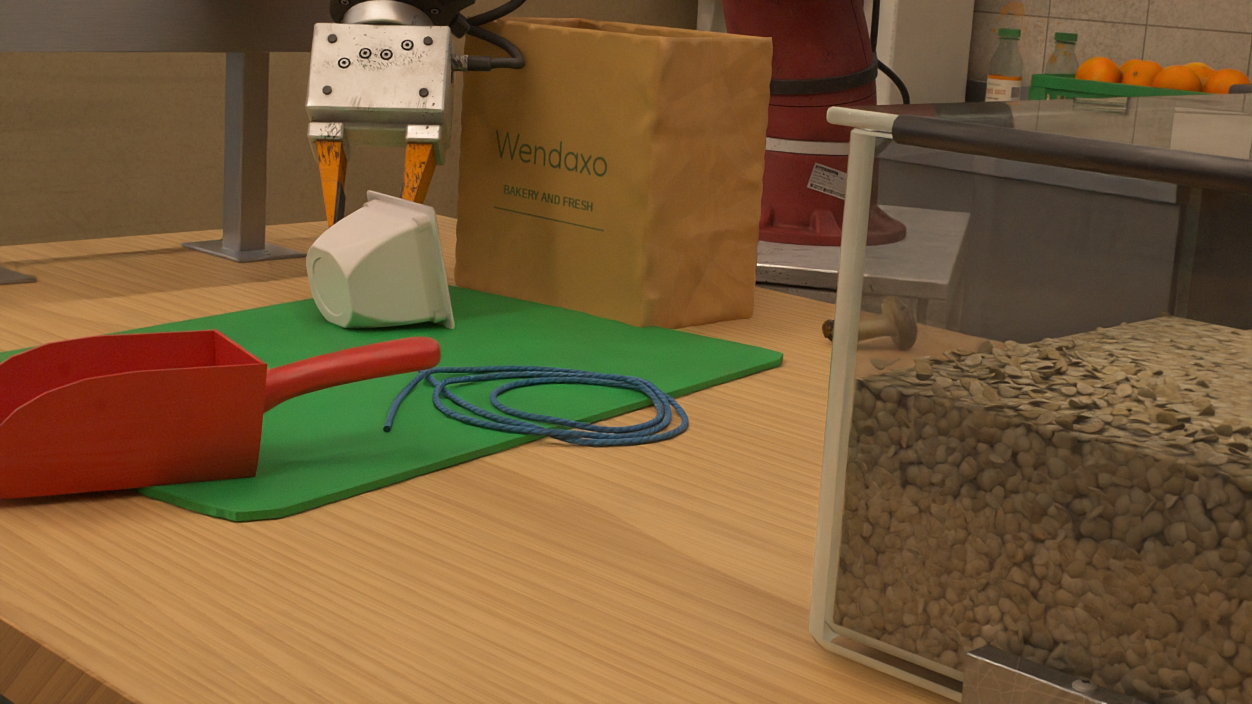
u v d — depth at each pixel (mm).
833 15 1692
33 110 2742
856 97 1711
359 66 1174
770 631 676
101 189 2847
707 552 760
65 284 1227
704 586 720
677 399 1015
